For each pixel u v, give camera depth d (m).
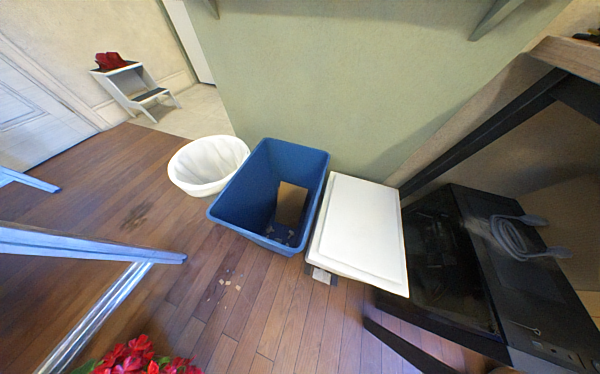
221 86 0.539
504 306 0.265
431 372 0.294
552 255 0.313
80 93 1.134
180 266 0.688
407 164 0.594
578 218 0.336
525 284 0.285
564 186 0.370
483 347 0.259
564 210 0.360
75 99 1.111
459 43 0.273
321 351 0.532
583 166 0.391
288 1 0.307
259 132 0.670
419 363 0.322
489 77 0.294
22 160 0.986
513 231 0.341
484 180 0.531
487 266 0.305
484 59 0.277
